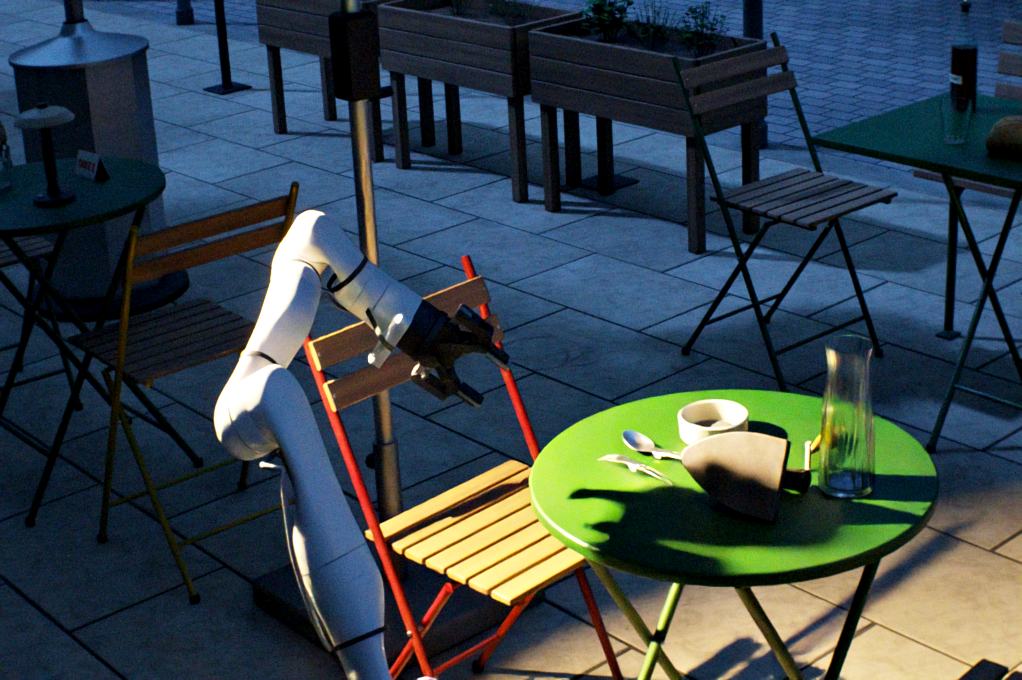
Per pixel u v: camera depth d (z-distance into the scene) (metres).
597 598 3.656
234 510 4.149
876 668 3.331
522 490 3.080
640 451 2.585
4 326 5.465
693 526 2.353
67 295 5.498
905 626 3.467
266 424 2.115
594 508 2.422
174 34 9.852
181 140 7.537
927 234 5.731
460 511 3.004
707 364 4.808
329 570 2.115
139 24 10.231
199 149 7.371
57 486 4.333
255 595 3.696
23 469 4.441
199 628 3.640
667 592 3.659
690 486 2.466
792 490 2.434
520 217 6.178
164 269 3.602
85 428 4.664
